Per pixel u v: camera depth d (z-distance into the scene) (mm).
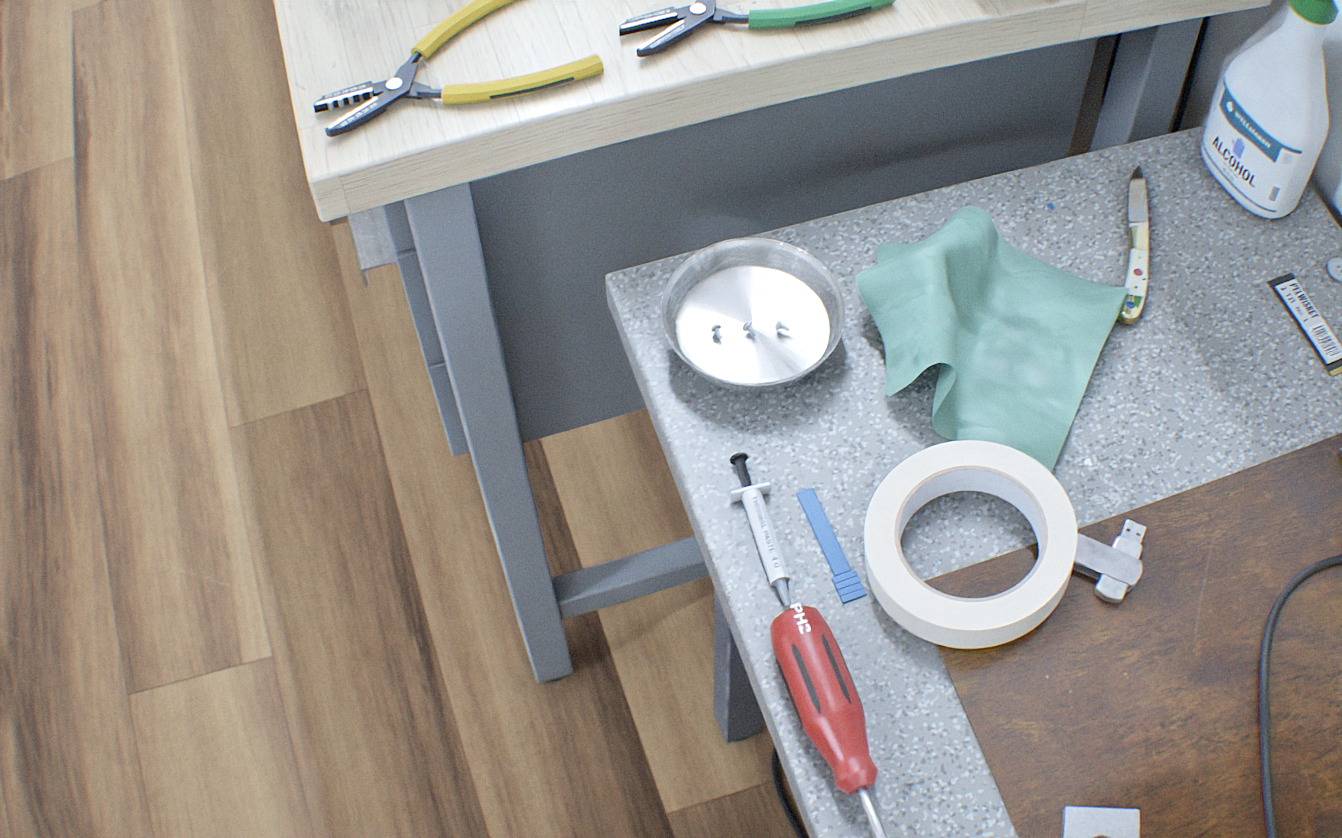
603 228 1008
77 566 1599
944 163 1068
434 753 1481
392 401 1717
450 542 1616
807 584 770
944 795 705
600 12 837
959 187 917
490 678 1527
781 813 1443
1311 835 679
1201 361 843
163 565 1601
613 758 1478
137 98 2014
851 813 701
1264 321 859
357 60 821
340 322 1781
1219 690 727
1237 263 884
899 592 738
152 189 1913
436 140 784
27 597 1576
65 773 1459
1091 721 721
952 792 706
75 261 1848
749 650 751
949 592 763
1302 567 764
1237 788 697
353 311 1790
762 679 742
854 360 846
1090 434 817
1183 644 742
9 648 1540
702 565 1407
